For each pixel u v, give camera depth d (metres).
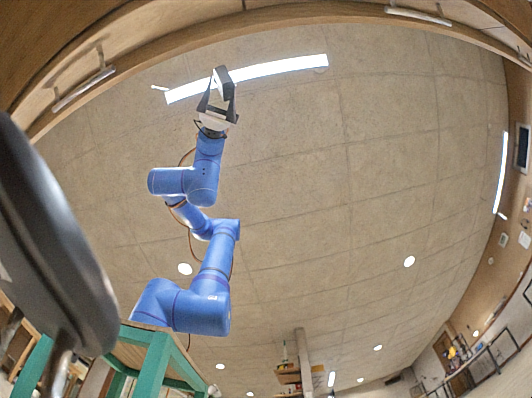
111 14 0.157
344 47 1.397
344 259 2.222
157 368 0.276
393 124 1.630
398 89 1.497
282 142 1.743
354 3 0.232
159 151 1.787
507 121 1.379
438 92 1.449
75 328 0.108
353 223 2.036
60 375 0.075
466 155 1.675
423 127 1.612
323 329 2.809
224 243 0.967
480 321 2.001
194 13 0.221
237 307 2.567
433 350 3.370
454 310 3.023
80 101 0.311
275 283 2.368
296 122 1.675
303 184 1.884
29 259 0.080
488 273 2.093
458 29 0.206
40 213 0.083
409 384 3.717
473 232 2.117
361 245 2.146
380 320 2.801
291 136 1.722
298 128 1.693
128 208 2.024
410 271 2.346
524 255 1.181
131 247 2.230
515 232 1.472
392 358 3.740
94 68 0.259
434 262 2.306
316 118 1.655
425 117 1.571
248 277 2.334
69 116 1.619
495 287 1.812
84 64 0.225
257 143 1.752
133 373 0.490
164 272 2.358
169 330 0.365
